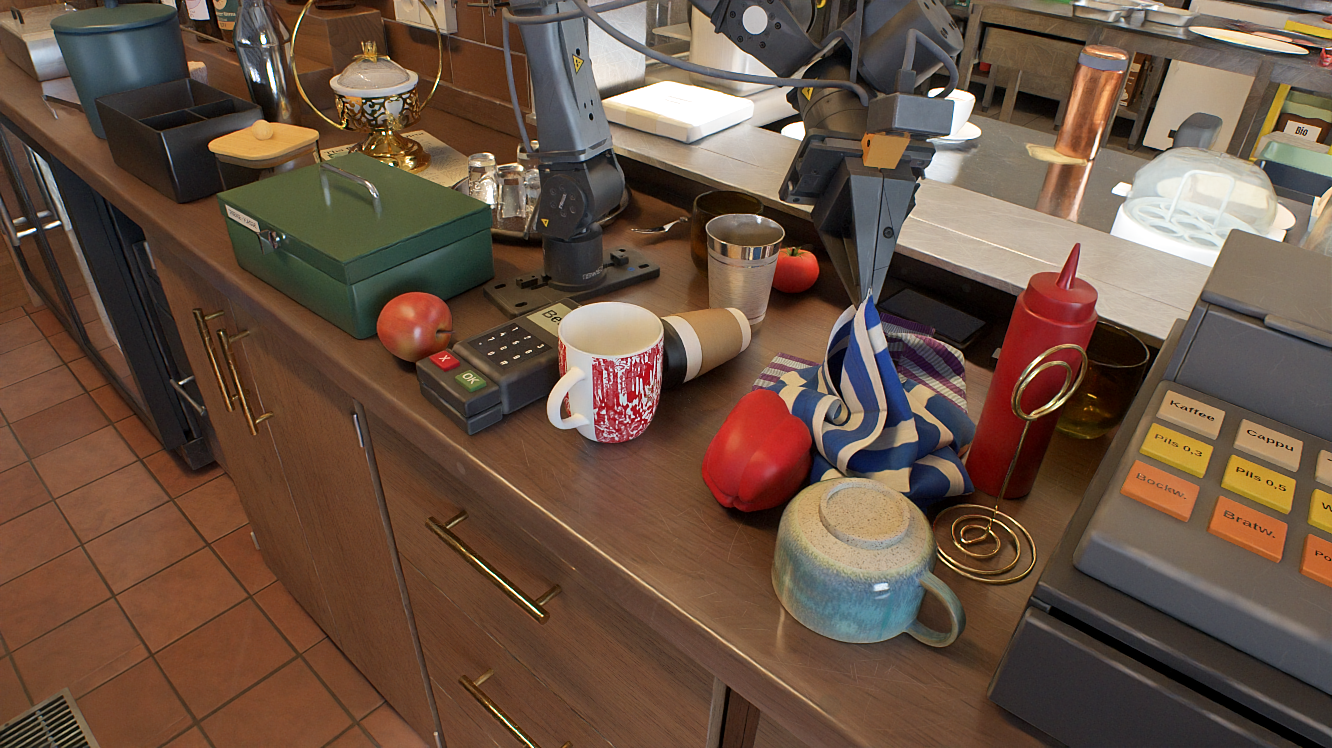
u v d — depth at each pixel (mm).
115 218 1516
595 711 732
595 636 664
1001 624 518
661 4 3031
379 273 758
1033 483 625
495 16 1214
